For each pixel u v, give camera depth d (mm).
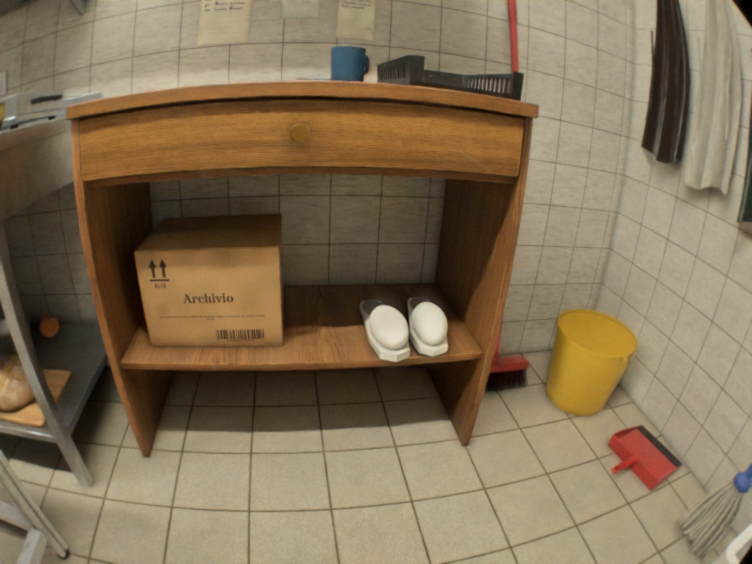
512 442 1159
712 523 620
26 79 879
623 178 1341
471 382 1098
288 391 1351
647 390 1223
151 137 679
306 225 1261
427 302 1096
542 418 1252
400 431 1208
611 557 733
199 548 782
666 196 1119
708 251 943
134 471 956
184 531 817
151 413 1086
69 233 1134
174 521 838
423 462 1095
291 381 1400
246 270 923
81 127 638
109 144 666
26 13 768
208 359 944
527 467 1062
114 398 1211
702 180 904
